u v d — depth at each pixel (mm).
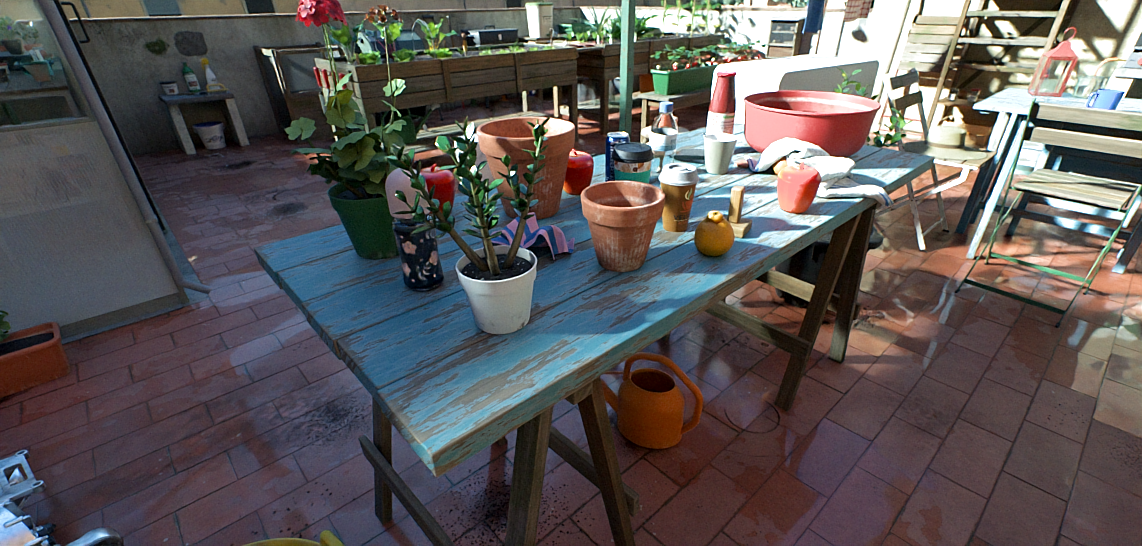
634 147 1061
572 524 1287
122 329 2073
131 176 1925
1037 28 3844
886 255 2599
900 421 1588
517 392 600
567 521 1295
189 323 2108
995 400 1666
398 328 719
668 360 1400
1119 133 2439
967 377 1767
